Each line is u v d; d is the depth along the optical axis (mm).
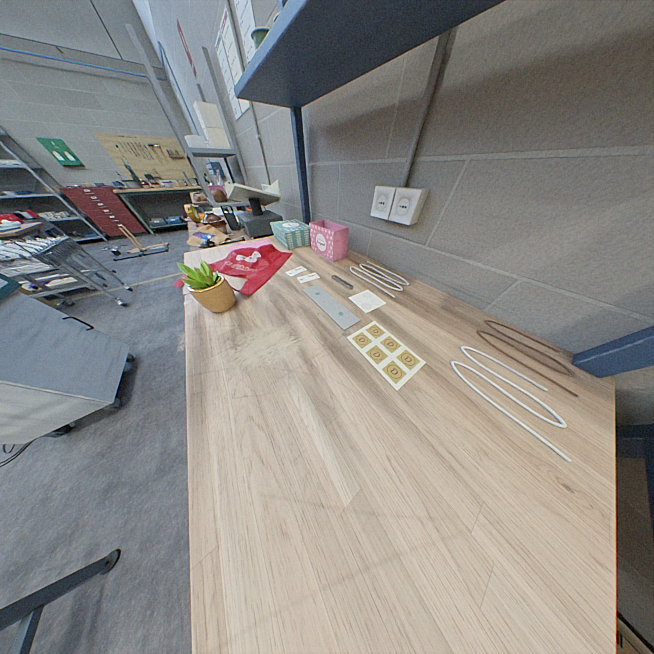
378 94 401
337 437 213
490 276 378
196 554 148
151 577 587
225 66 960
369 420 228
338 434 216
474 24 254
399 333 349
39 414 753
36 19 2139
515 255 329
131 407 1015
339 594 133
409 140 391
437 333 349
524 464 193
